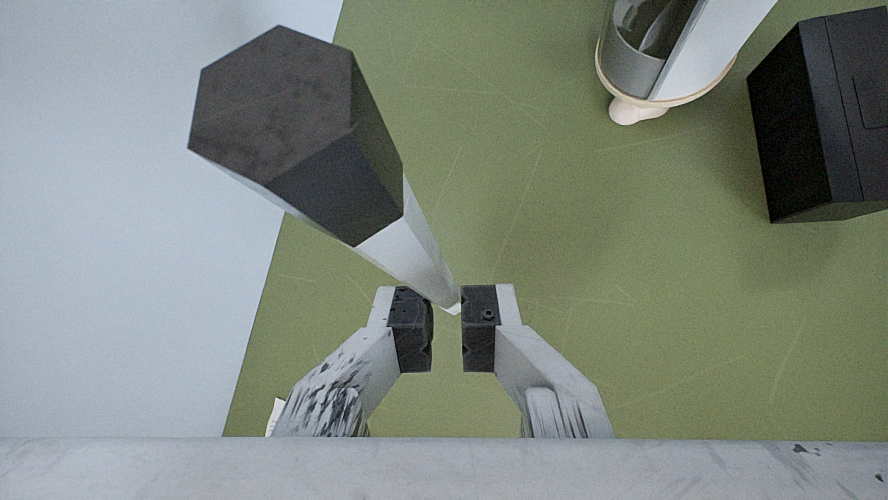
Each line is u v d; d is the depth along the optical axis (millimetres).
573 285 396
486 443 51
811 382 323
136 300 362
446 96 487
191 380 436
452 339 425
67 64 285
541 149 435
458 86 484
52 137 284
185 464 50
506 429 390
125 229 342
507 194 437
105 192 322
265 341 502
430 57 506
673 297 366
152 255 369
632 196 395
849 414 312
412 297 91
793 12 381
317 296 490
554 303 399
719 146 379
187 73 370
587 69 436
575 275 397
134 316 363
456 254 443
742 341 343
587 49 440
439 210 460
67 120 290
